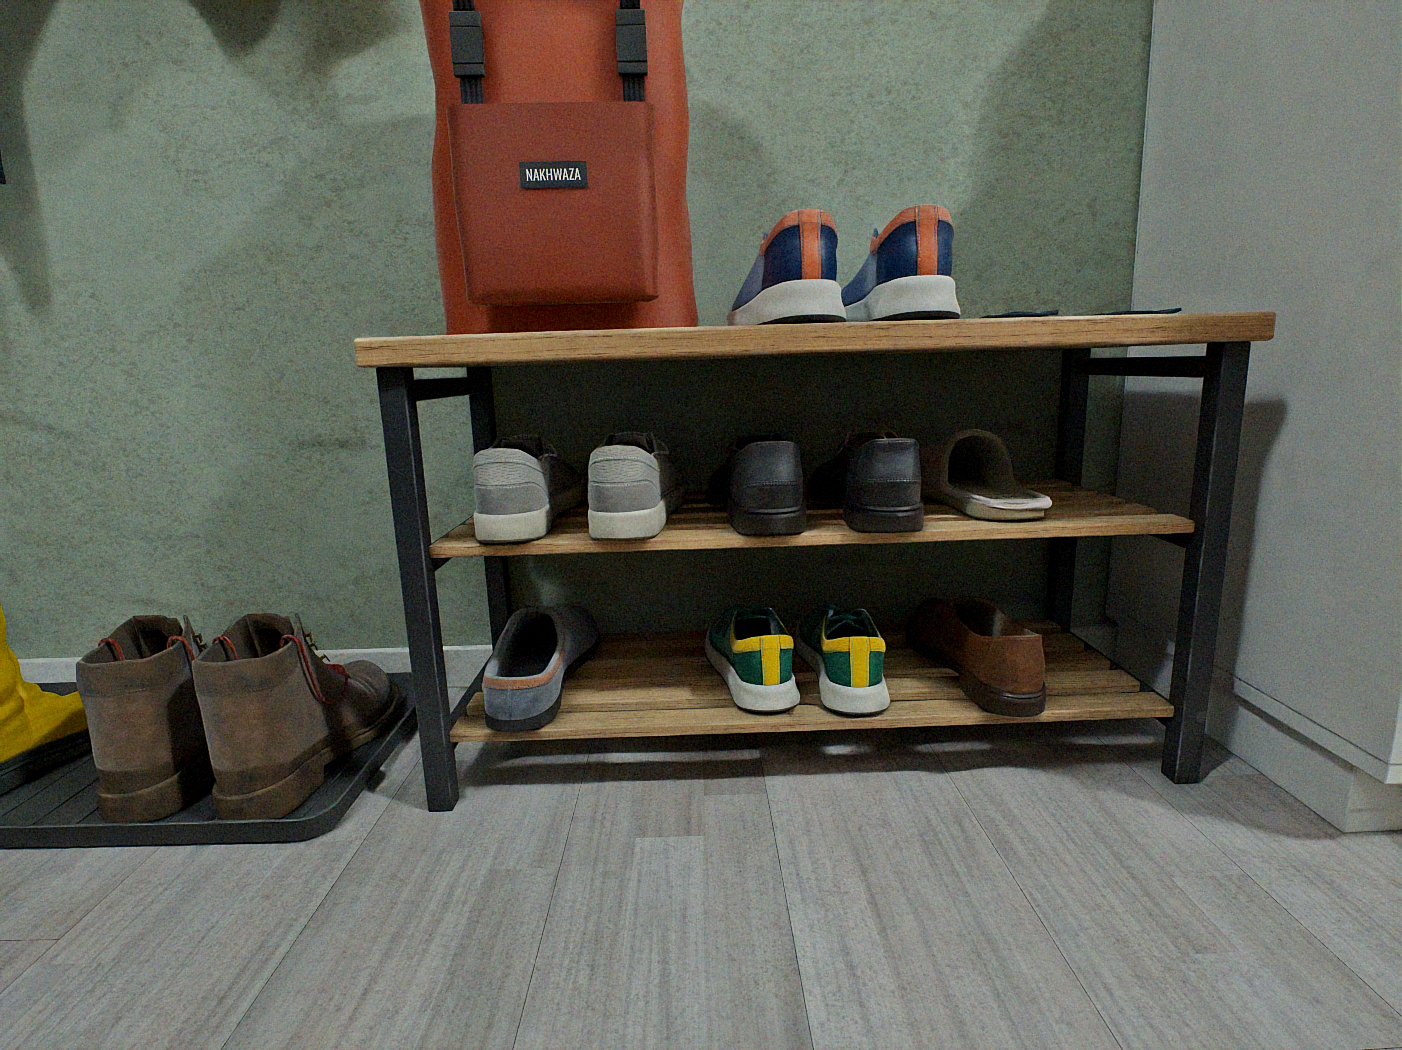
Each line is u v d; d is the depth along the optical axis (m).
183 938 0.576
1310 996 0.490
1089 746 0.821
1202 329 0.638
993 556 1.014
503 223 0.671
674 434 0.975
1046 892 0.599
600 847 0.675
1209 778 0.750
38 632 1.020
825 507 0.819
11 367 0.945
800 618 1.029
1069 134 0.905
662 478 0.759
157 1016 0.504
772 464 0.672
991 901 0.591
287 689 0.726
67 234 0.913
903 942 0.553
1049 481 0.943
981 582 1.022
